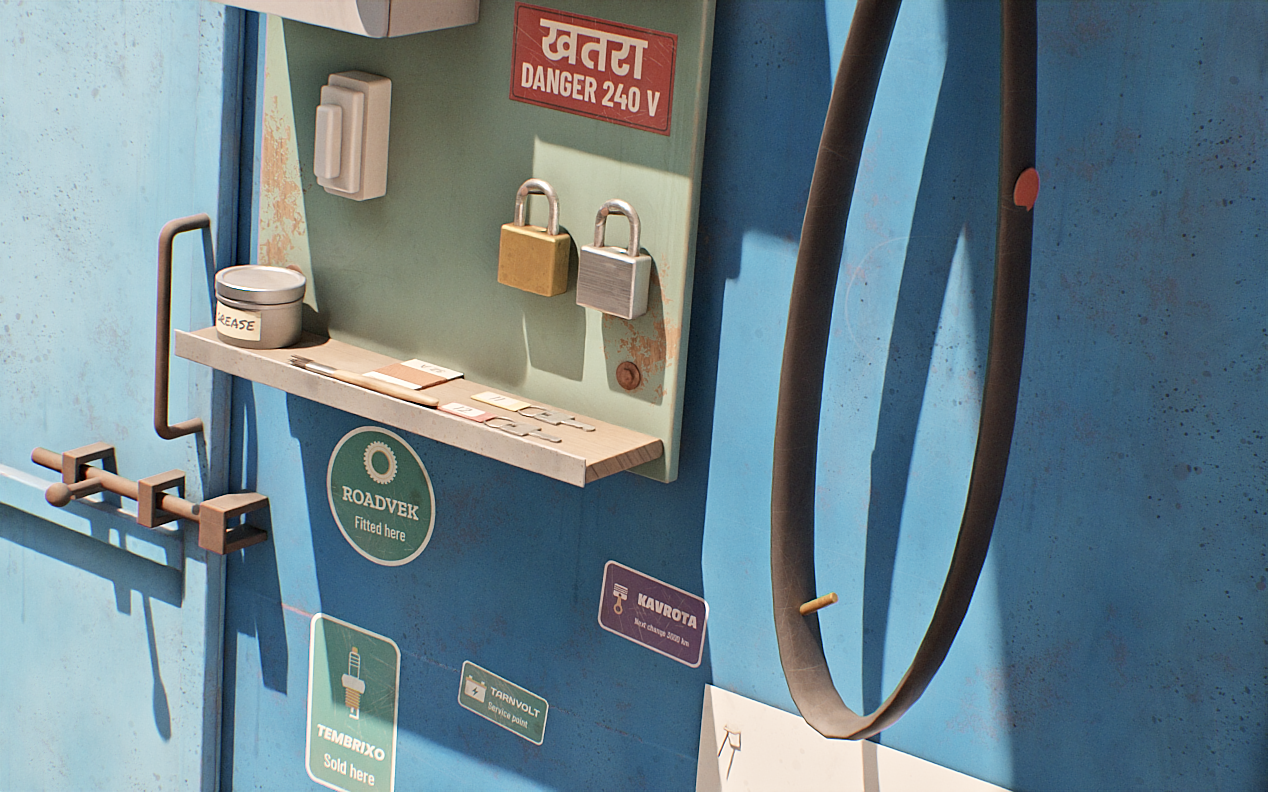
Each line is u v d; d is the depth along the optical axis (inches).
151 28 99.63
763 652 89.70
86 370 105.00
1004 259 77.92
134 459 104.41
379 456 97.62
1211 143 77.39
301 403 99.32
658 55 86.07
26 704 110.83
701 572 90.52
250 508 100.56
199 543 100.58
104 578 106.67
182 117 99.58
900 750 87.37
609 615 93.04
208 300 99.54
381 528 98.22
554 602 94.34
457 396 91.21
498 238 91.12
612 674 93.49
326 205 95.17
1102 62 78.84
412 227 93.14
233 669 103.98
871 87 81.00
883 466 85.72
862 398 85.68
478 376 92.73
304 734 102.48
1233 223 77.47
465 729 97.80
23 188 105.12
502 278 89.86
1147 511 80.76
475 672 96.98
